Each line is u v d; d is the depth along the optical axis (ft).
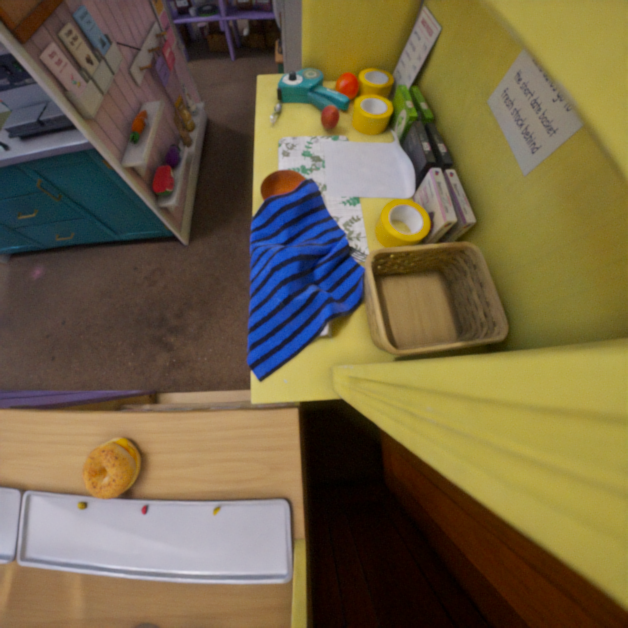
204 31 7.681
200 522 1.194
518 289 1.184
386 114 1.878
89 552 1.122
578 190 0.839
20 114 2.445
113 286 4.752
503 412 0.196
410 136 1.724
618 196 0.702
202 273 4.830
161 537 1.164
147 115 3.306
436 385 0.292
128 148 3.081
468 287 1.387
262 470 1.292
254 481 1.273
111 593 1.068
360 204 1.764
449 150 1.643
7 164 2.591
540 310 1.062
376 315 1.191
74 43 2.068
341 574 1.952
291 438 1.345
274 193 1.733
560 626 0.894
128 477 1.166
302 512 1.225
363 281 1.427
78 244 5.020
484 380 0.209
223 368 4.242
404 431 0.394
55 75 1.922
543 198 0.998
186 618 1.044
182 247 5.026
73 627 1.004
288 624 1.044
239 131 6.159
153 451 1.316
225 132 6.154
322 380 1.383
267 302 1.442
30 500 1.188
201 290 4.713
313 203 1.630
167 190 3.740
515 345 1.218
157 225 4.371
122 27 2.825
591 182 0.785
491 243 1.349
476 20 1.185
